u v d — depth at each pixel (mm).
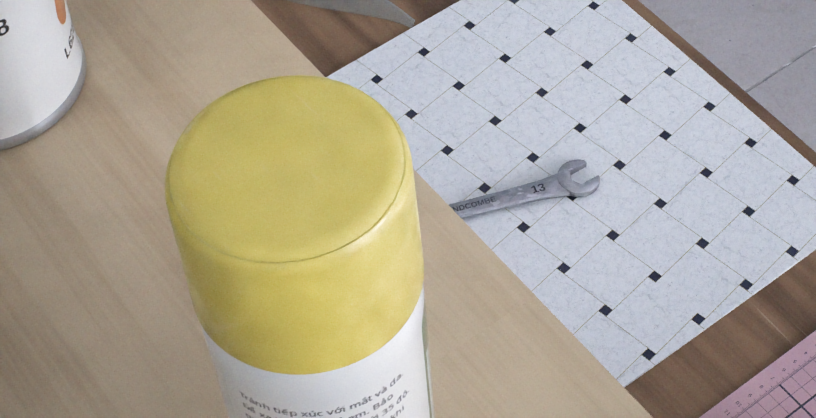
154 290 481
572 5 1204
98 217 499
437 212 492
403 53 1183
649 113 1135
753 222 1072
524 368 457
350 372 333
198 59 537
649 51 1171
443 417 449
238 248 302
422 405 370
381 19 1210
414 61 1178
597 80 1157
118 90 531
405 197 311
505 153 1120
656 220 1078
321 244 301
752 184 1091
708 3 2388
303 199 308
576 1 1206
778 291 1041
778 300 1036
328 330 318
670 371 1009
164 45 542
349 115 320
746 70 2303
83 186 507
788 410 983
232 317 318
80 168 511
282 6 1225
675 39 1181
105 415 455
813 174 1094
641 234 1071
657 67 1161
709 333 1024
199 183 311
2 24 481
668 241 1067
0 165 514
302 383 333
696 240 1066
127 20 551
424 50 1184
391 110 1150
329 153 314
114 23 550
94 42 545
